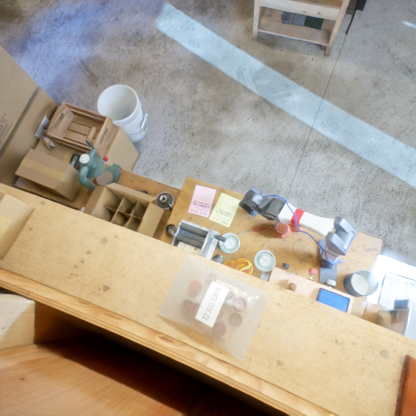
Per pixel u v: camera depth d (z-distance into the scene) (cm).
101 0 331.3
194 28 313.1
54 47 321.9
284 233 155.7
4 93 211.3
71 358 73.7
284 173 266.8
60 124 235.5
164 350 63.4
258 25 290.1
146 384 75.6
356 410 70.3
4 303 60.8
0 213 79.7
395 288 176.3
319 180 262.4
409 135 265.1
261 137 277.4
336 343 73.7
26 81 222.5
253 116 283.3
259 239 163.8
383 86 278.4
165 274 81.3
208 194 172.6
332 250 123.6
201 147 280.4
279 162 269.8
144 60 309.3
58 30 326.6
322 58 291.2
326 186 260.5
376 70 282.9
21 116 228.7
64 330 84.4
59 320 80.4
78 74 311.8
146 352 105.3
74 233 86.5
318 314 75.6
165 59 307.4
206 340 76.3
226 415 77.7
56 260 85.0
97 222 86.7
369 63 285.2
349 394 71.1
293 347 74.3
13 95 217.0
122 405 59.9
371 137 267.7
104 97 263.7
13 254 86.5
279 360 73.8
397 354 72.2
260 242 163.4
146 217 178.2
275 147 273.7
